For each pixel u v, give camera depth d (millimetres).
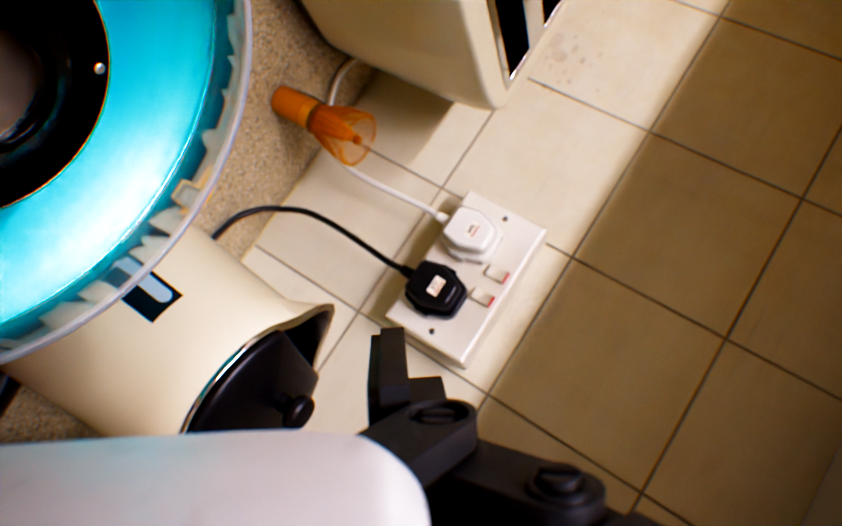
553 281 642
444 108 732
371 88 760
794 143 643
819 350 576
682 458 567
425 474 92
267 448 77
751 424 566
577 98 704
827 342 577
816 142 639
